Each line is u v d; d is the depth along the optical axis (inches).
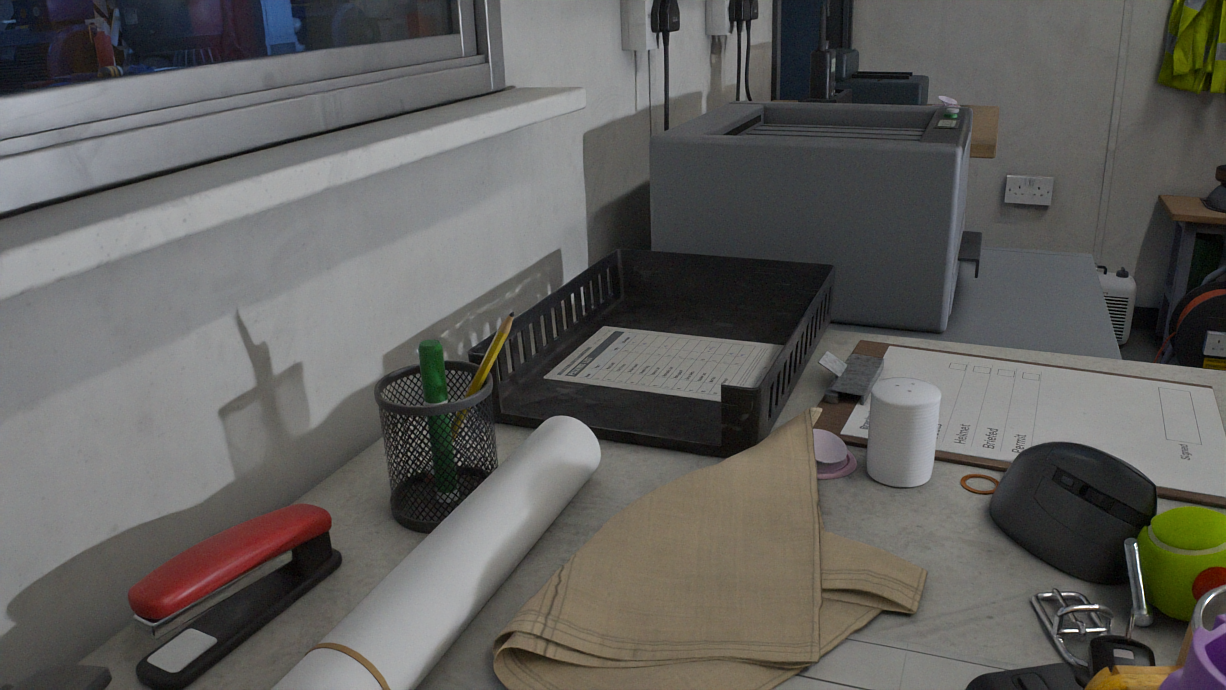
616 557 22.77
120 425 21.56
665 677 18.47
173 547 23.48
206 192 19.45
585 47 43.55
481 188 36.18
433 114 30.16
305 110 26.17
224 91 23.83
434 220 33.36
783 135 49.39
